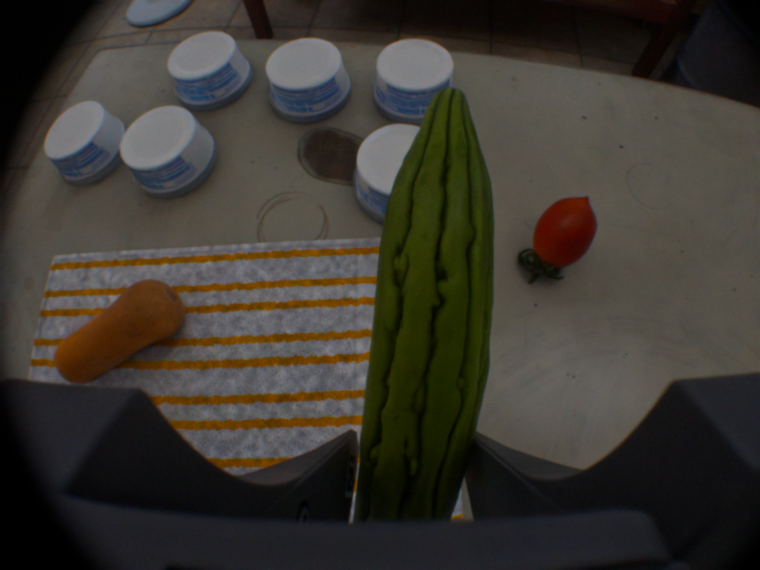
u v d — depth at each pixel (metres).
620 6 1.208
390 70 0.413
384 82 0.409
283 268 0.376
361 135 0.438
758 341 0.364
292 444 0.322
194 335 0.352
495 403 0.341
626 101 0.468
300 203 0.406
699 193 0.423
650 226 0.406
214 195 0.408
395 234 0.098
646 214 0.411
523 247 0.394
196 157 0.391
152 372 0.339
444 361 0.095
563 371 0.352
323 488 0.086
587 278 0.383
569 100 0.465
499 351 0.357
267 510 0.055
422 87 0.402
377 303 0.102
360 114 0.448
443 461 0.106
